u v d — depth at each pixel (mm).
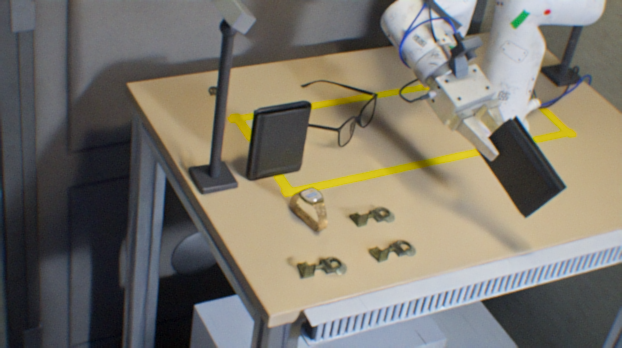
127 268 2106
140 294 2109
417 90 1966
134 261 2051
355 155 1777
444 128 1878
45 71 1872
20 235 2050
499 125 1595
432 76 1609
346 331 1505
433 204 1700
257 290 1488
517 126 1542
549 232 1684
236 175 1689
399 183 1732
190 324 2482
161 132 1752
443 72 1600
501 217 1697
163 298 2382
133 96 1830
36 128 1937
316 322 1459
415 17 1619
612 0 2126
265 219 1613
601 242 1687
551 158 1850
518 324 2618
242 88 1891
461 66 1592
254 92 1886
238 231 1582
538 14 1718
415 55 1618
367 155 1781
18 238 2052
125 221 2183
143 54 1950
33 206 2022
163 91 1849
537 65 1795
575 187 1791
